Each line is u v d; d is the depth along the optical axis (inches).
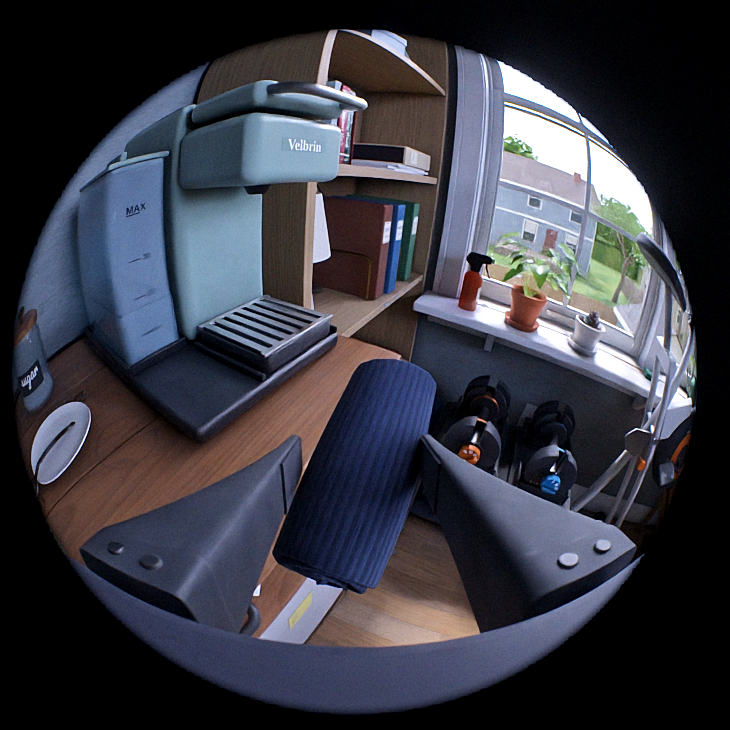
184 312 13.00
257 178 8.55
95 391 11.74
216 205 11.91
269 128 7.79
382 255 30.00
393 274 33.32
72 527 6.19
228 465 9.82
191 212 10.99
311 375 14.23
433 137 31.58
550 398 41.63
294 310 15.42
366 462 4.94
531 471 30.57
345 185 37.28
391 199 35.21
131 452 9.51
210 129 7.95
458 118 29.43
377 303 31.57
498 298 42.31
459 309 38.77
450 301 40.68
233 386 11.76
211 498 2.93
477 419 34.35
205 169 8.81
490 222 38.10
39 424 9.13
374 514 4.54
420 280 40.84
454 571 37.87
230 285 14.54
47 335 13.48
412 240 35.67
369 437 5.20
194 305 13.09
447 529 3.62
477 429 34.71
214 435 10.81
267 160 8.42
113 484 8.24
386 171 22.73
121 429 10.28
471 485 3.29
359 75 23.69
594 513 43.92
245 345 12.35
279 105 7.66
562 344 34.23
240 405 11.19
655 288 28.20
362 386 5.95
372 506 4.57
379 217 27.68
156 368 12.21
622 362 32.70
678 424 21.69
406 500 5.02
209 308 13.92
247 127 7.39
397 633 30.31
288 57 11.21
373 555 4.27
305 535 4.30
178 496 8.53
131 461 9.20
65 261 13.16
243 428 11.26
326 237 23.38
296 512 4.67
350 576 4.00
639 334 32.73
